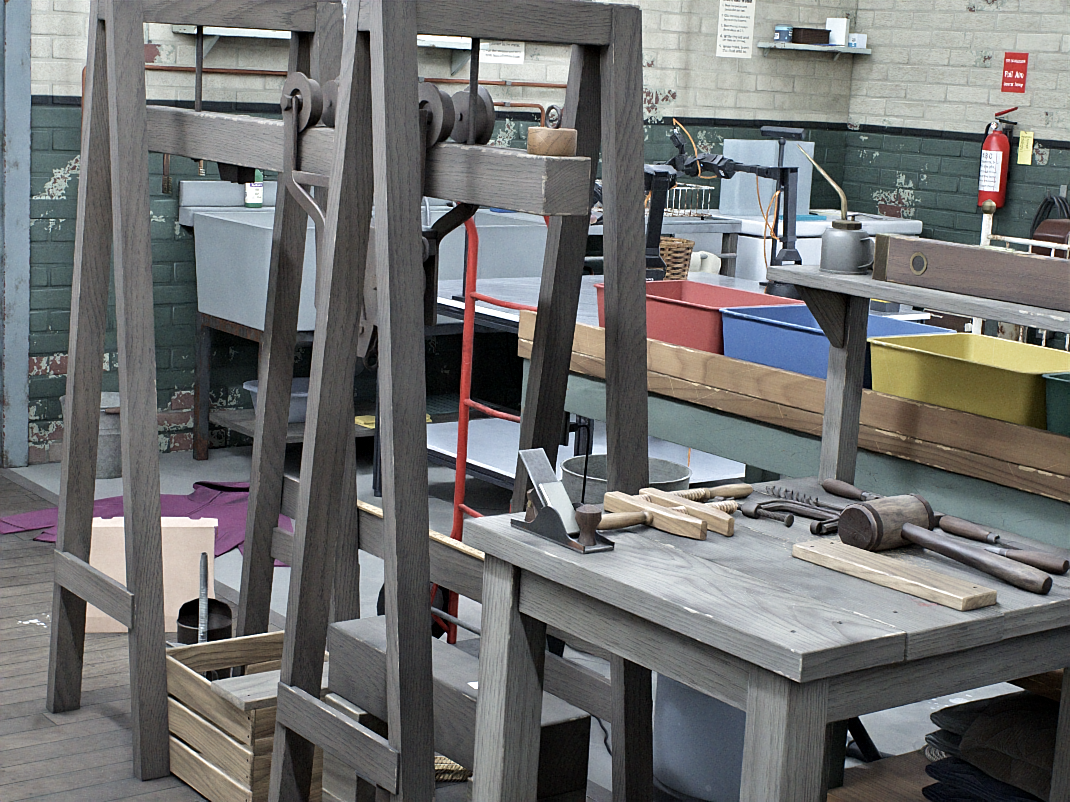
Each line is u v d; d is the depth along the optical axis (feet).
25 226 20.316
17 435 20.680
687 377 11.712
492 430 20.361
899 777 11.354
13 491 19.673
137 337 12.026
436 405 22.730
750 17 26.072
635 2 24.841
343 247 9.883
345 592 13.060
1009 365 10.898
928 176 26.438
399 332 9.504
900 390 10.510
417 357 9.577
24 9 19.891
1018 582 8.282
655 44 25.167
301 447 22.599
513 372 24.712
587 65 10.475
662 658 8.044
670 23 25.258
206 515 19.016
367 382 23.372
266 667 12.880
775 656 7.346
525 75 23.987
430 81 23.037
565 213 9.387
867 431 10.530
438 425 20.470
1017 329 24.712
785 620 7.637
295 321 13.561
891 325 11.604
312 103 10.976
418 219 9.537
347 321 10.036
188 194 21.357
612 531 8.927
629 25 10.291
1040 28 24.768
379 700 11.017
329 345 10.014
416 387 9.583
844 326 9.963
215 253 20.815
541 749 9.918
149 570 12.163
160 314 21.529
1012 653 8.264
